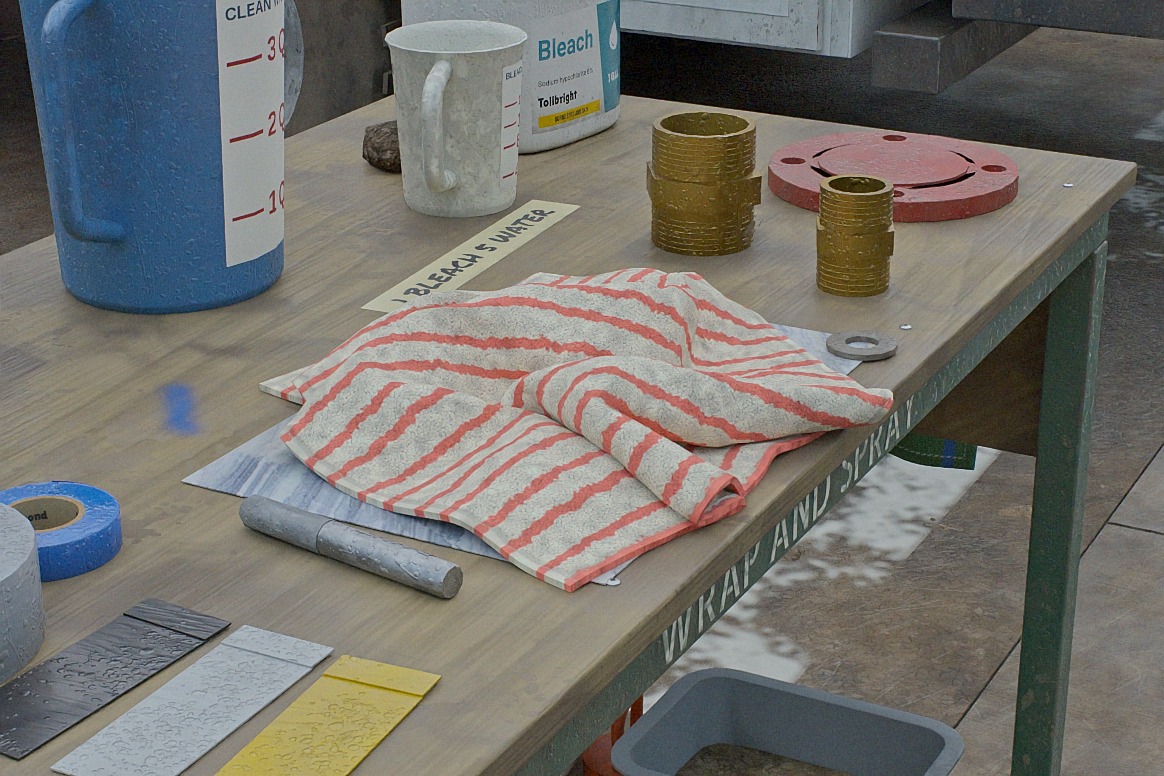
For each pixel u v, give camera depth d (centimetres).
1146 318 377.9
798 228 158.8
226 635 102.3
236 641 101.2
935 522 303.1
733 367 132.0
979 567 290.4
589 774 196.9
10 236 421.3
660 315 126.7
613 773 195.4
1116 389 348.0
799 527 124.4
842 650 269.6
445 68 155.0
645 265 151.3
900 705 257.3
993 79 532.6
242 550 110.5
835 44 338.7
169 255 140.6
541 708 96.1
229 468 119.5
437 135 153.3
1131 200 440.8
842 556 293.5
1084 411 178.1
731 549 112.0
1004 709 256.4
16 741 93.2
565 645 101.3
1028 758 190.7
